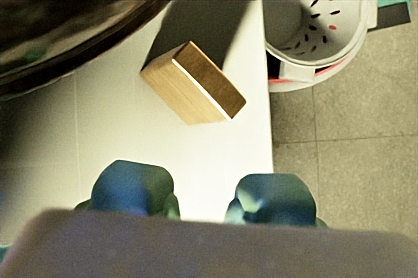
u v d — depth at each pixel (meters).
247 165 0.373
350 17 1.092
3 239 0.328
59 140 0.340
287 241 0.051
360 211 1.389
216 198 0.366
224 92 0.309
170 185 0.152
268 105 0.379
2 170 0.329
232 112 0.311
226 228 0.052
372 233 0.054
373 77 1.411
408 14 1.446
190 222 0.053
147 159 0.355
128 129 0.352
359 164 1.391
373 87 1.410
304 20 1.175
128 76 0.353
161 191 0.147
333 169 1.370
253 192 0.147
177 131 0.360
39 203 0.335
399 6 1.434
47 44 0.189
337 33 1.100
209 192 0.365
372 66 1.411
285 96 1.340
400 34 1.440
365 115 1.401
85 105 0.345
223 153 0.369
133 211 0.057
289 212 0.145
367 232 0.054
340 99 1.382
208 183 0.365
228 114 0.310
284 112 1.338
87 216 0.052
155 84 0.345
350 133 1.387
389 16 1.427
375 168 1.404
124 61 0.352
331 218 1.365
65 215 0.052
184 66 0.303
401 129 1.431
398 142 1.427
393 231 1.415
